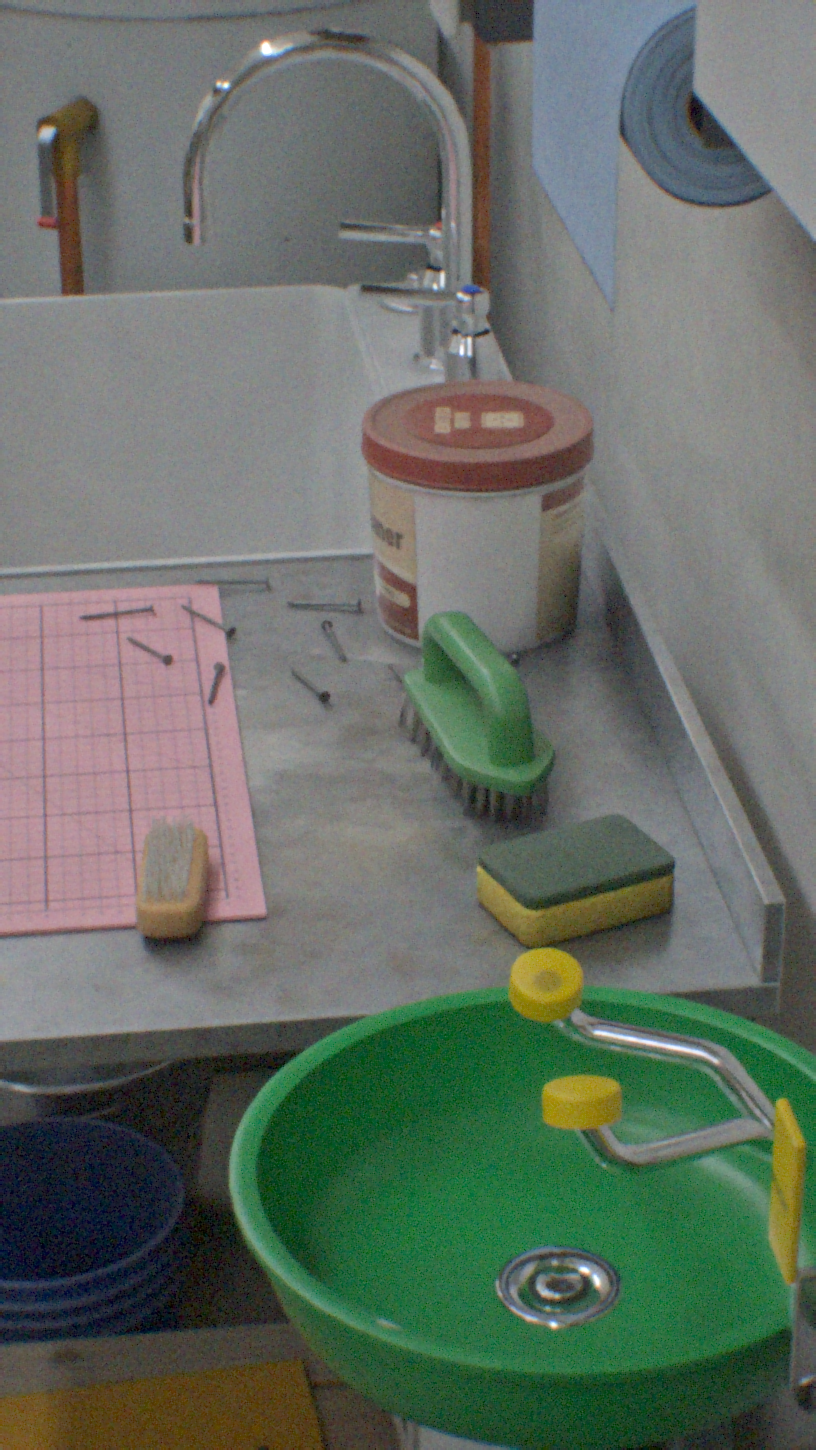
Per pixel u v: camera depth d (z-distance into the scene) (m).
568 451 1.871
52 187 2.587
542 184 1.754
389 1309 1.341
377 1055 1.429
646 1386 1.212
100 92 2.617
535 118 1.765
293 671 1.893
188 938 1.602
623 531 2.364
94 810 1.727
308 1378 2.231
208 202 2.245
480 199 2.639
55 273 2.717
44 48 2.621
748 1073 1.421
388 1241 1.387
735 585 1.941
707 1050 1.343
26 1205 2.591
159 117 2.618
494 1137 1.453
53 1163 2.578
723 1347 1.206
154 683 1.879
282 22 2.600
